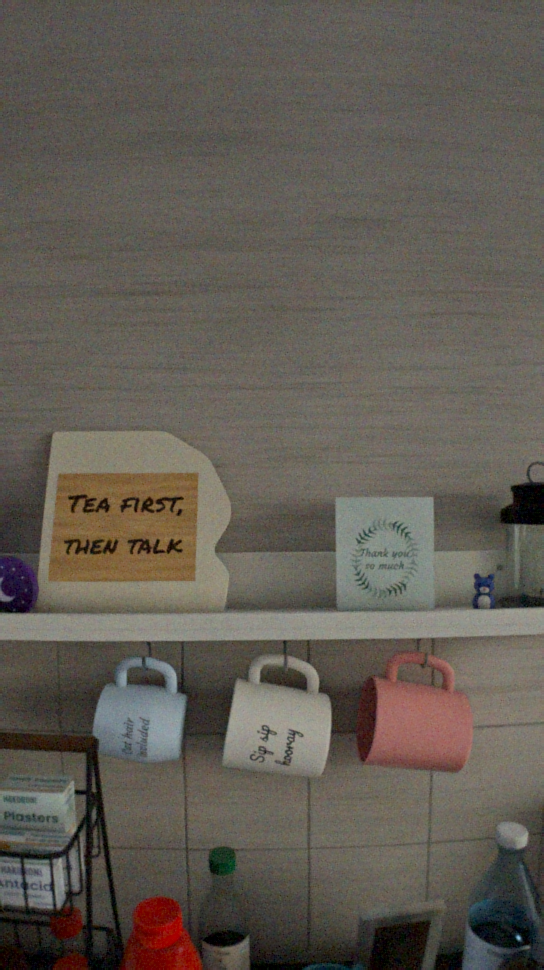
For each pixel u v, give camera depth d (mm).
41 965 603
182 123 687
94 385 677
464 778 667
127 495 648
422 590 586
